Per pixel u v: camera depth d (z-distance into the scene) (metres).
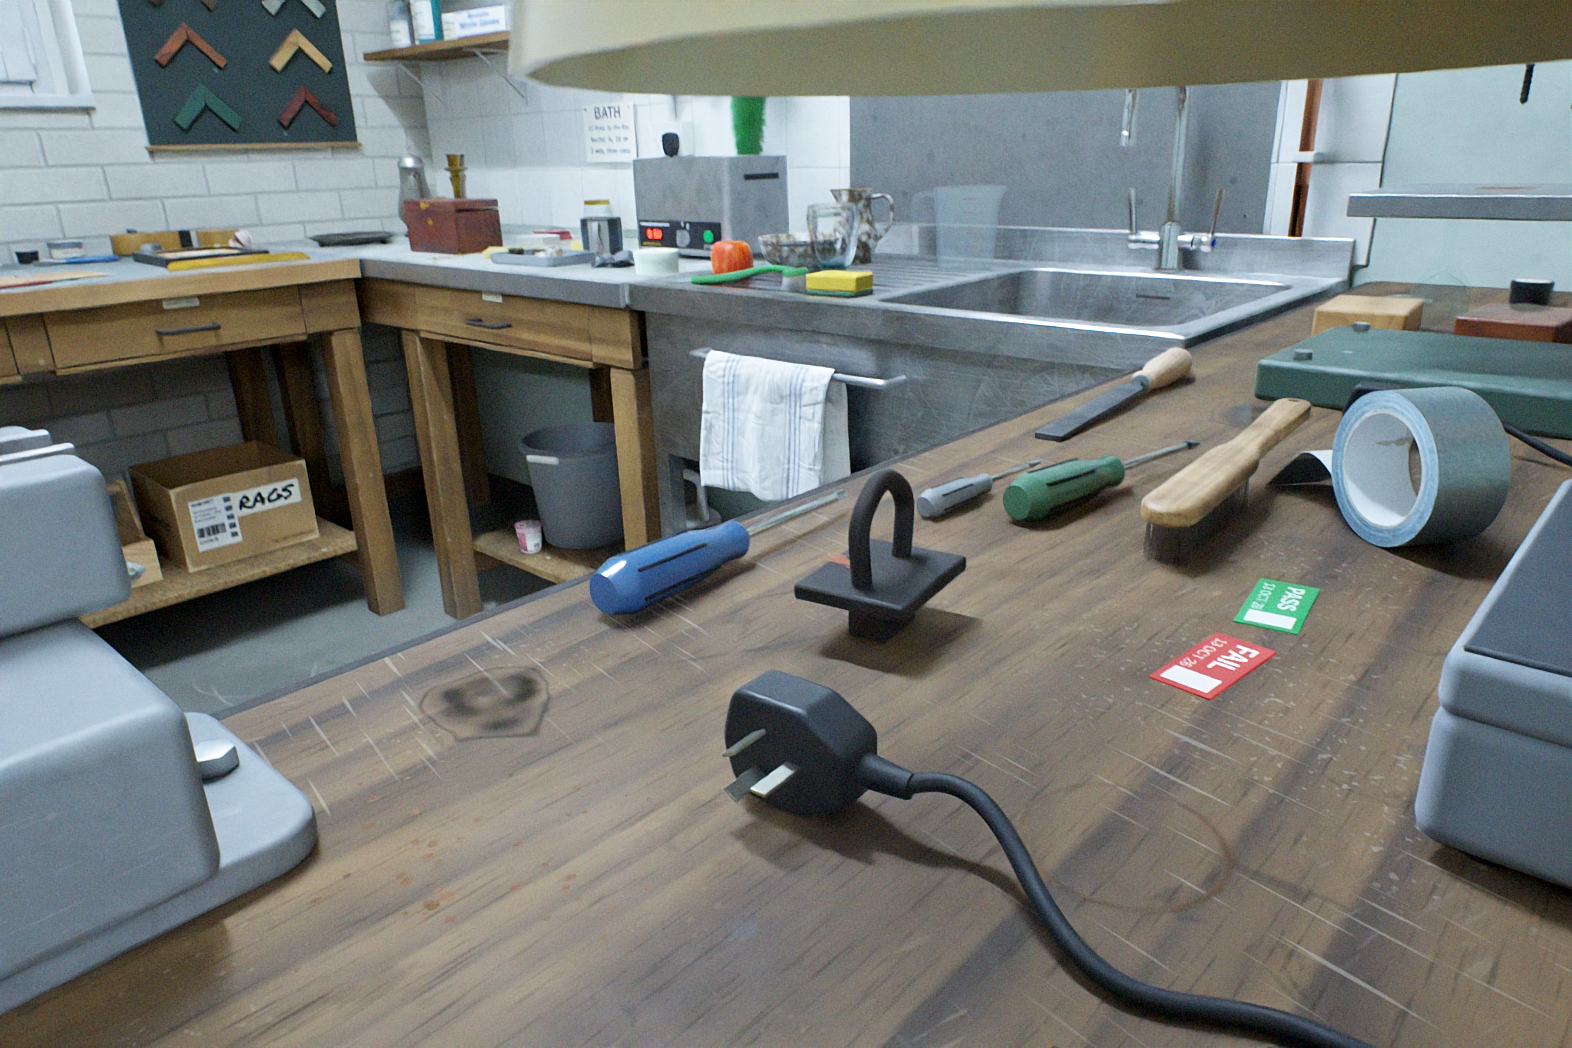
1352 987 0.282
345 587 2.895
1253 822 0.350
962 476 0.720
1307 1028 0.262
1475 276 1.518
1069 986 0.285
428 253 2.474
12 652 0.326
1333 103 1.576
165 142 2.715
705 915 0.315
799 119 2.260
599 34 0.082
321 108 2.968
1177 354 0.967
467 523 2.625
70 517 0.339
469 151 3.118
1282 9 0.161
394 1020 0.280
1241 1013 0.268
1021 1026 0.273
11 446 0.375
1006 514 0.645
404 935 0.311
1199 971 0.289
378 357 3.280
